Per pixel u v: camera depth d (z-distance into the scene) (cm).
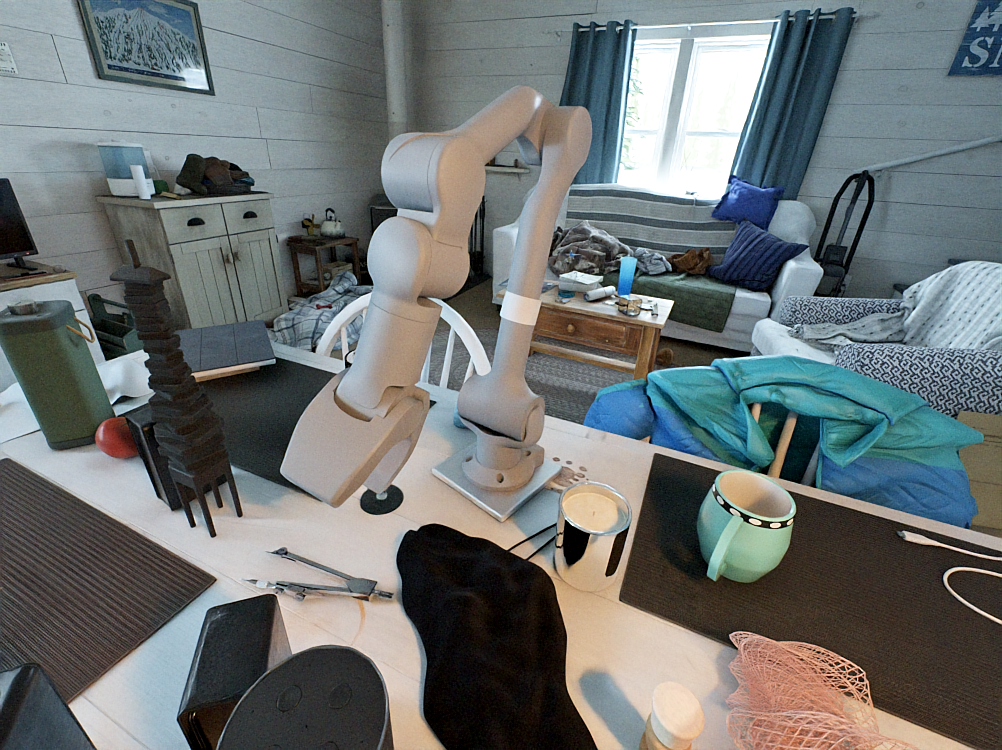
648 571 51.1
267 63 306.3
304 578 48.5
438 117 419.9
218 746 22.9
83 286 238.6
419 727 36.5
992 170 284.6
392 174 36.5
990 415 156.5
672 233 335.5
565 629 43.4
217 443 50.8
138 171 221.2
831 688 40.5
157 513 55.8
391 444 40.7
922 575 52.4
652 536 55.9
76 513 55.0
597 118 354.2
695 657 42.7
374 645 42.3
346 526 55.3
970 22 263.7
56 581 46.6
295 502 58.6
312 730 23.7
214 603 45.4
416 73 412.5
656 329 213.1
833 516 60.6
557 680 38.8
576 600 47.6
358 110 391.0
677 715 31.1
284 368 92.5
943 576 52.1
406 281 36.1
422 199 36.1
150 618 43.5
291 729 23.7
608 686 40.0
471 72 392.2
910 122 291.6
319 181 368.1
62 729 29.3
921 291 208.8
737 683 40.7
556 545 49.7
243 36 287.9
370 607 45.8
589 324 222.1
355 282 335.1
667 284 295.4
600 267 306.4
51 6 206.0
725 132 337.9
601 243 311.1
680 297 293.2
